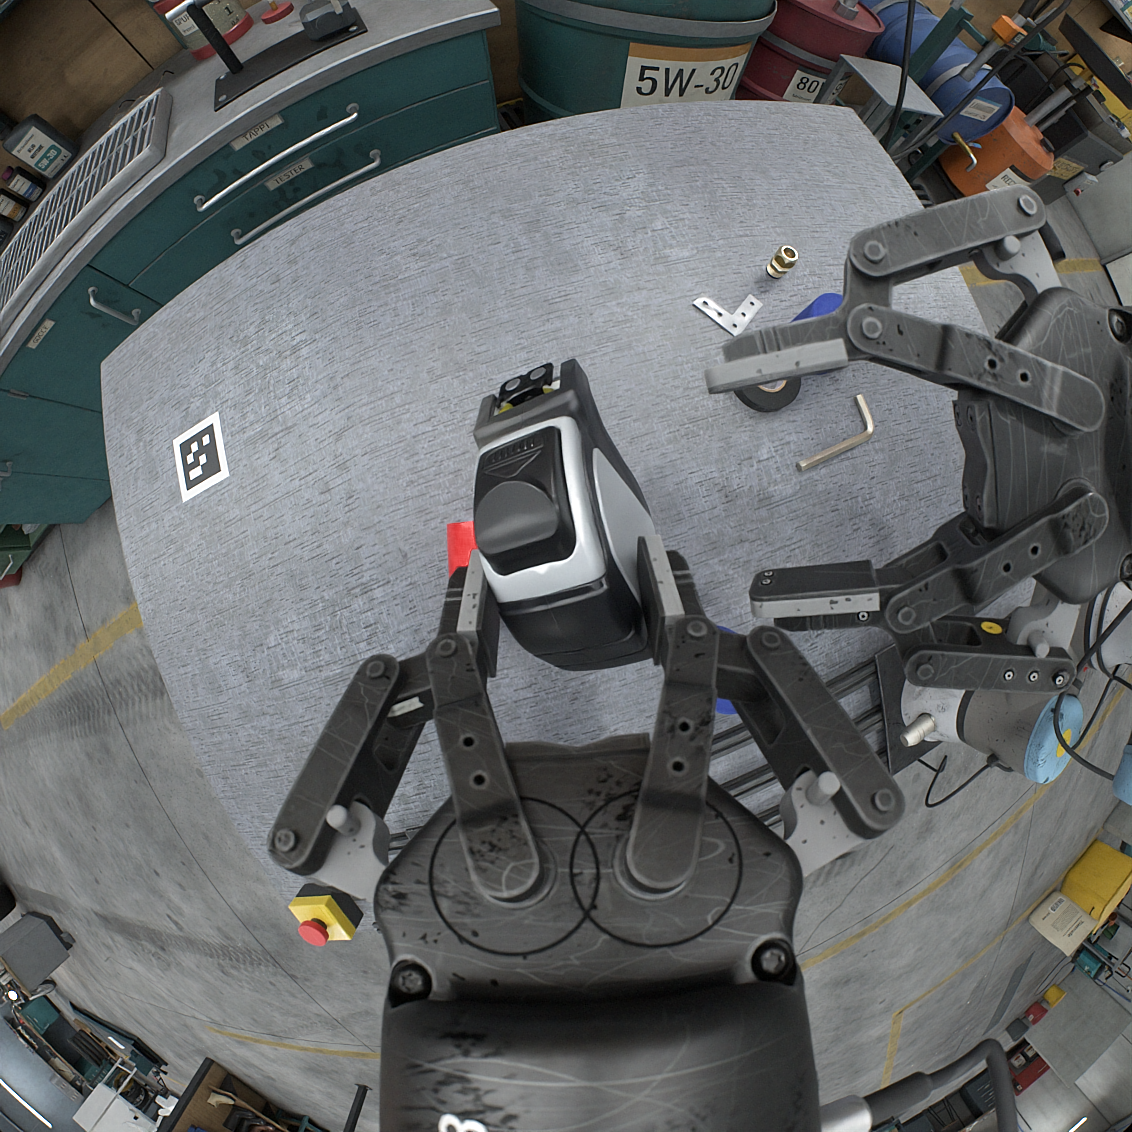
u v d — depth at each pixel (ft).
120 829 4.492
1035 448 0.226
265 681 1.498
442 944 0.199
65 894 4.689
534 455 0.411
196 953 4.671
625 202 1.398
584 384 0.481
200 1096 3.627
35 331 1.394
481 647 0.405
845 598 0.354
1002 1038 5.744
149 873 4.545
